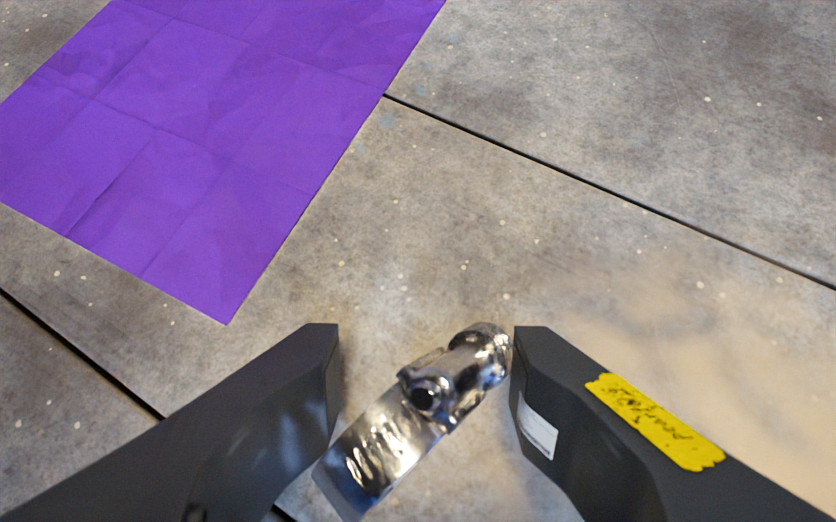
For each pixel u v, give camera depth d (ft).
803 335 0.458
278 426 0.298
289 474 0.316
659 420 0.261
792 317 0.466
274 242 0.542
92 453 0.461
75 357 0.508
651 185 0.542
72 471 0.455
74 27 0.741
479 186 0.559
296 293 0.517
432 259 0.523
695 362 0.452
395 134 0.601
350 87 0.636
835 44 0.610
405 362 0.476
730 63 0.610
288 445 0.310
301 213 0.556
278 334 0.499
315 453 0.337
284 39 0.687
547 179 0.556
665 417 0.264
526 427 0.337
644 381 0.451
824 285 0.488
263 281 0.527
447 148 0.586
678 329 0.469
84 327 0.519
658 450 0.239
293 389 0.305
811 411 0.426
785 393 0.434
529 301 0.493
